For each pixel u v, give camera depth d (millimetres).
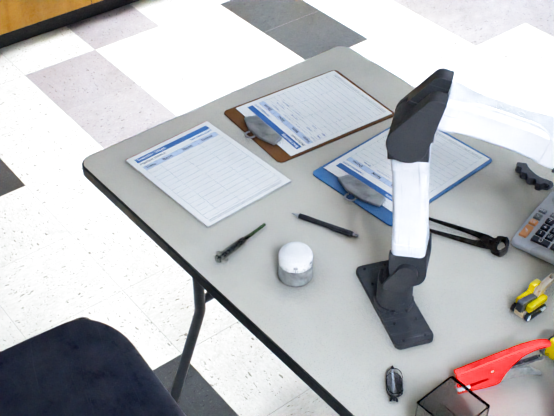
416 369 1558
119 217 2981
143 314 2662
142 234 2920
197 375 2496
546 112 3439
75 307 2682
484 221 1843
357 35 3855
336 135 2051
